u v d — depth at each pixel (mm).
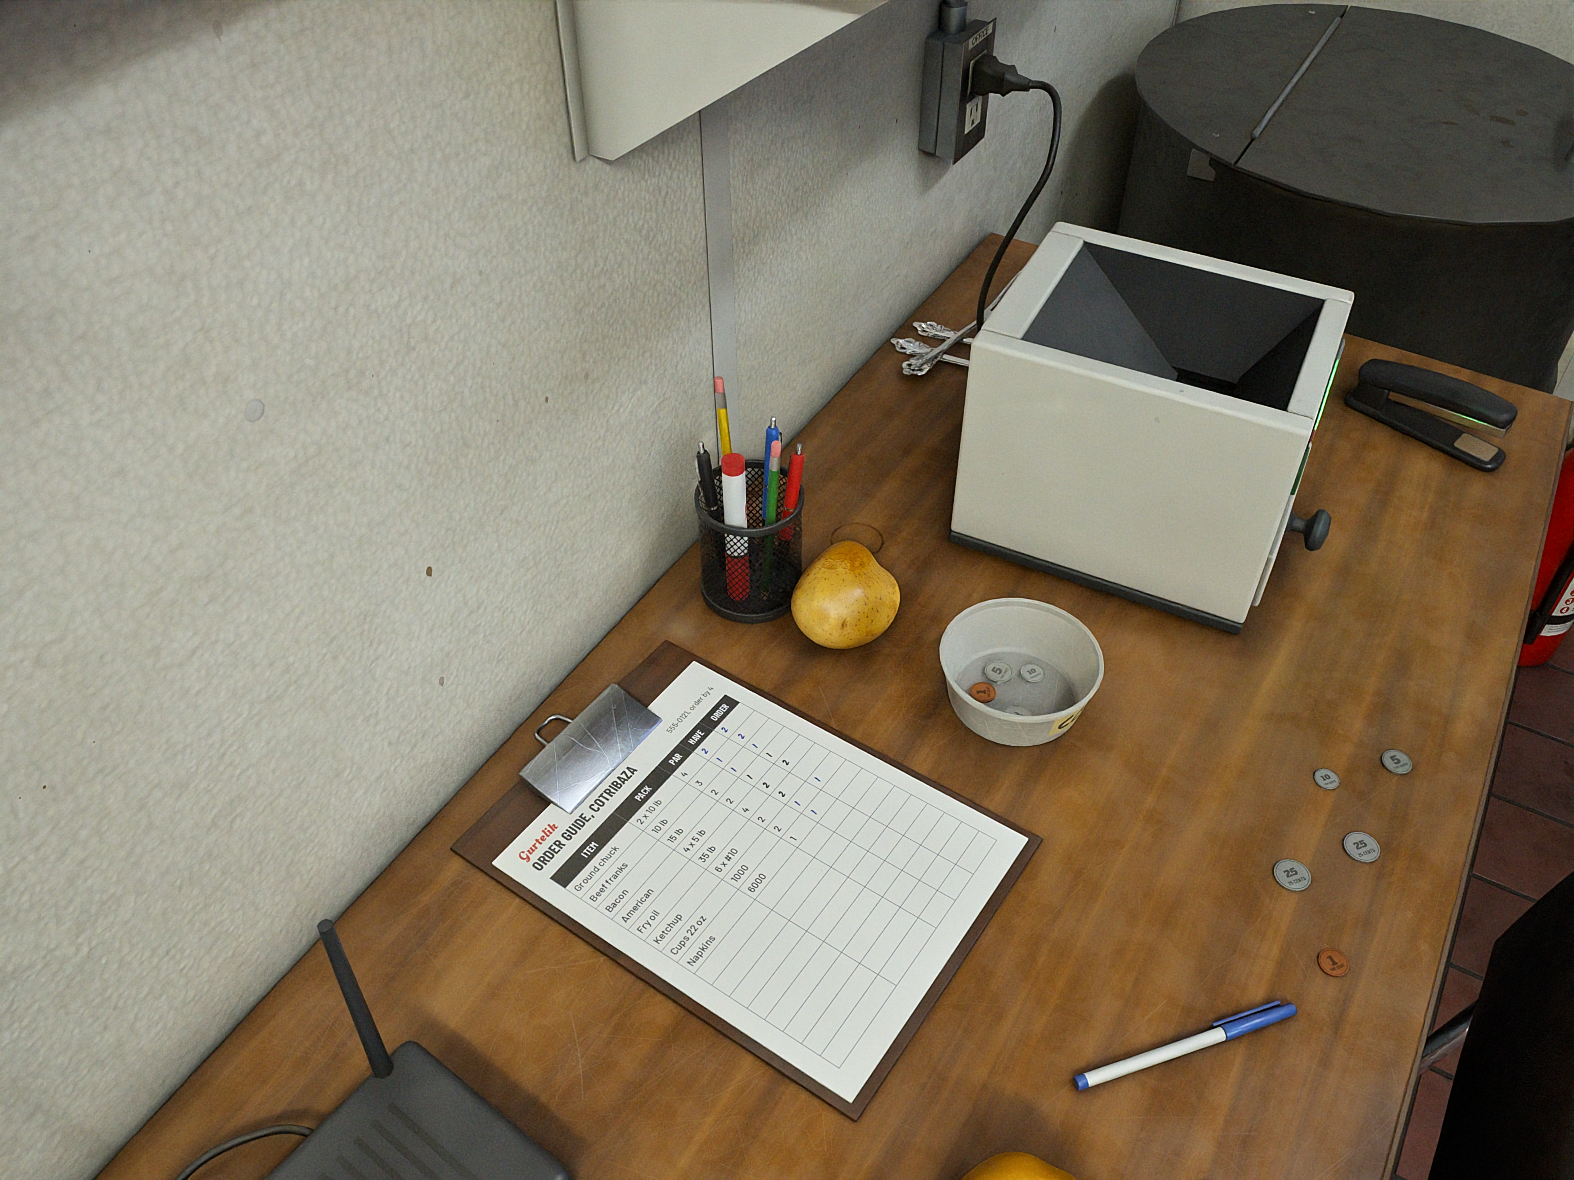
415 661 780
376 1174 645
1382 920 788
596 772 868
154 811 632
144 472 554
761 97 892
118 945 642
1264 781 867
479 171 671
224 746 660
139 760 611
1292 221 1276
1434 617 978
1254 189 1284
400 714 787
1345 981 759
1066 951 777
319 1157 651
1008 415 926
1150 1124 699
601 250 794
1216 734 897
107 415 527
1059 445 922
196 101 509
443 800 865
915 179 1183
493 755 890
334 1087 717
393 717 781
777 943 778
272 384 601
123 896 633
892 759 884
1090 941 782
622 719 898
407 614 757
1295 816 846
